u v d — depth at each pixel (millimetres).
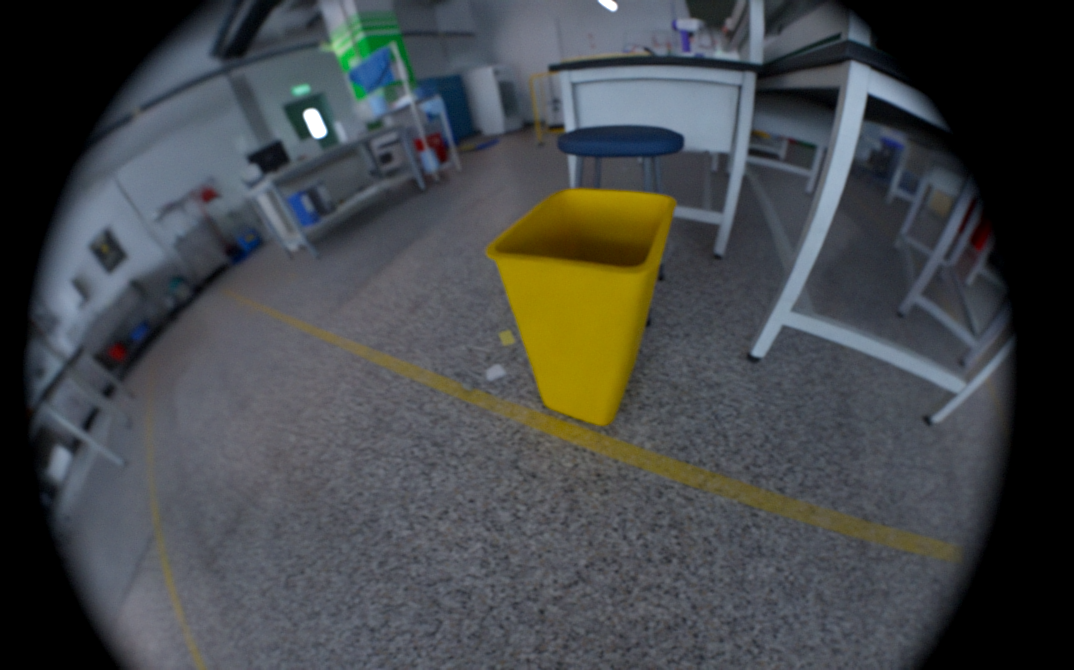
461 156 4037
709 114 697
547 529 566
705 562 458
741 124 638
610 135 523
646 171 578
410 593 514
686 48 677
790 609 347
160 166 1892
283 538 619
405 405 848
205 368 1367
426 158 2627
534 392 797
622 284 349
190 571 546
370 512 646
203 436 951
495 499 627
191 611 456
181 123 1836
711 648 354
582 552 524
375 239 1942
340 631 463
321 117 3892
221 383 1189
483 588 508
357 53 2324
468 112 6223
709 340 801
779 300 552
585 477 623
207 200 2772
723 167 2027
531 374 839
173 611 443
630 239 583
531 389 805
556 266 364
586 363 518
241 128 2711
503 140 4652
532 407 767
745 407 644
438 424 784
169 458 908
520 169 2562
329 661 416
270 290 1884
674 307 917
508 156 3228
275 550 597
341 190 2547
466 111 6155
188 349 1713
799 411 597
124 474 908
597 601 460
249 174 1602
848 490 441
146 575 514
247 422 943
